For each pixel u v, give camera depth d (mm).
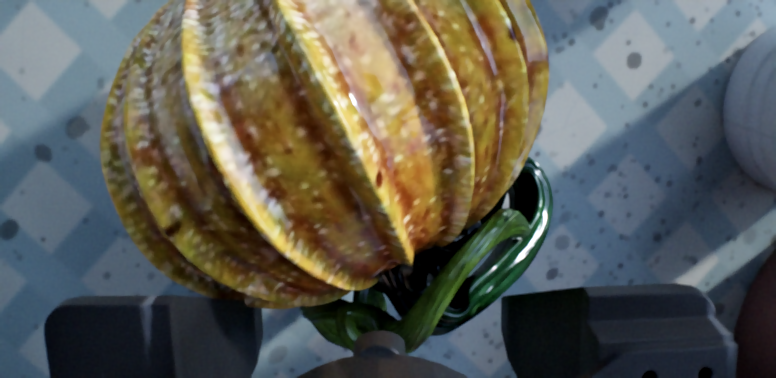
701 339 180
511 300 249
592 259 351
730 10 337
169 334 188
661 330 184
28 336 317
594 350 183
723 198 356
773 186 335
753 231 363
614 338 181
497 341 352
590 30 329
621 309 189
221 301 223
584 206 345
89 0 293
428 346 347
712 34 338
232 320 232
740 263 365
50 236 310
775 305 348
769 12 340
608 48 332
